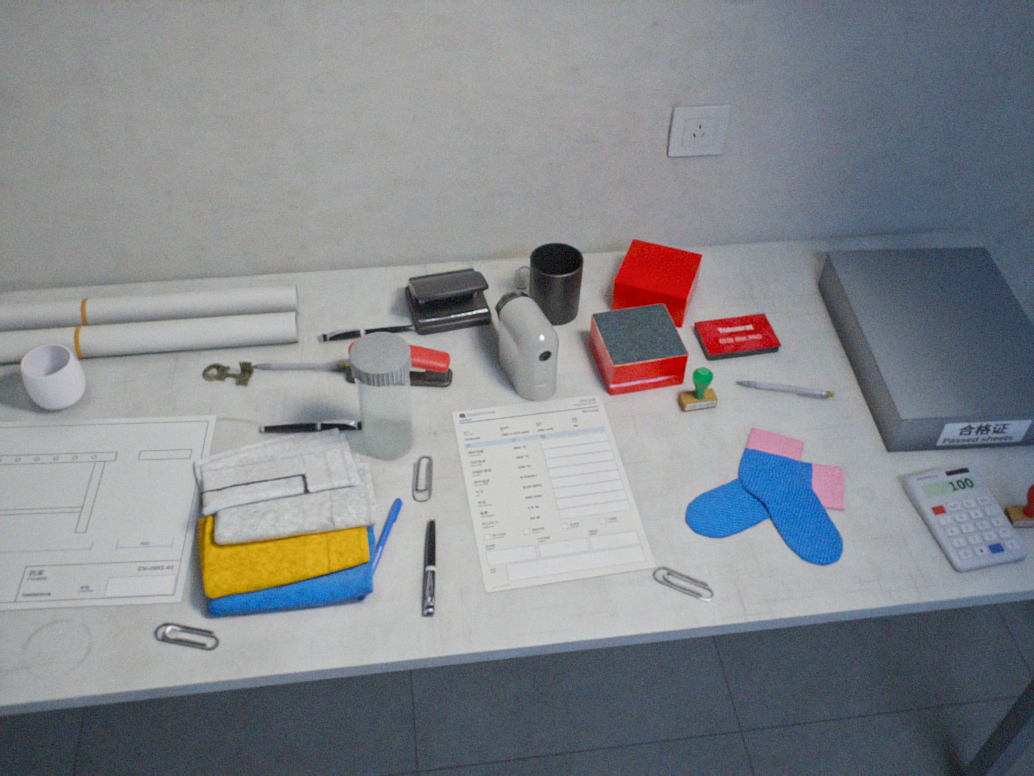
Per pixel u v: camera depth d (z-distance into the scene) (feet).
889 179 5.601
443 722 6.427
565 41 4.751
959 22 4.973
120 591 4.068
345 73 4.709
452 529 4.332
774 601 4.142
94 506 4.347
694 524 4.374
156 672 3.840
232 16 4.447
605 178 5.330
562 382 4.944
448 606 4.076
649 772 6.251
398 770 6.208
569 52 4.794
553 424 4.751
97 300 5.025
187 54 4.539
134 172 4.917
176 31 4.459
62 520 4.292
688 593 4.146
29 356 4.629
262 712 6.433
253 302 5.089
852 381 5.014
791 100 5.153
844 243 5.760
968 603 4.227
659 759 6.309
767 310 5.351
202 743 6.283
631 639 4.044
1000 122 5.434
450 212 5.344
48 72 4.508
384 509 4.391
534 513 4.398
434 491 4.466
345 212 5.251
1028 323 5.004
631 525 4.372
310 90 4.745
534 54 4.776
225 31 4.489
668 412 4.832
